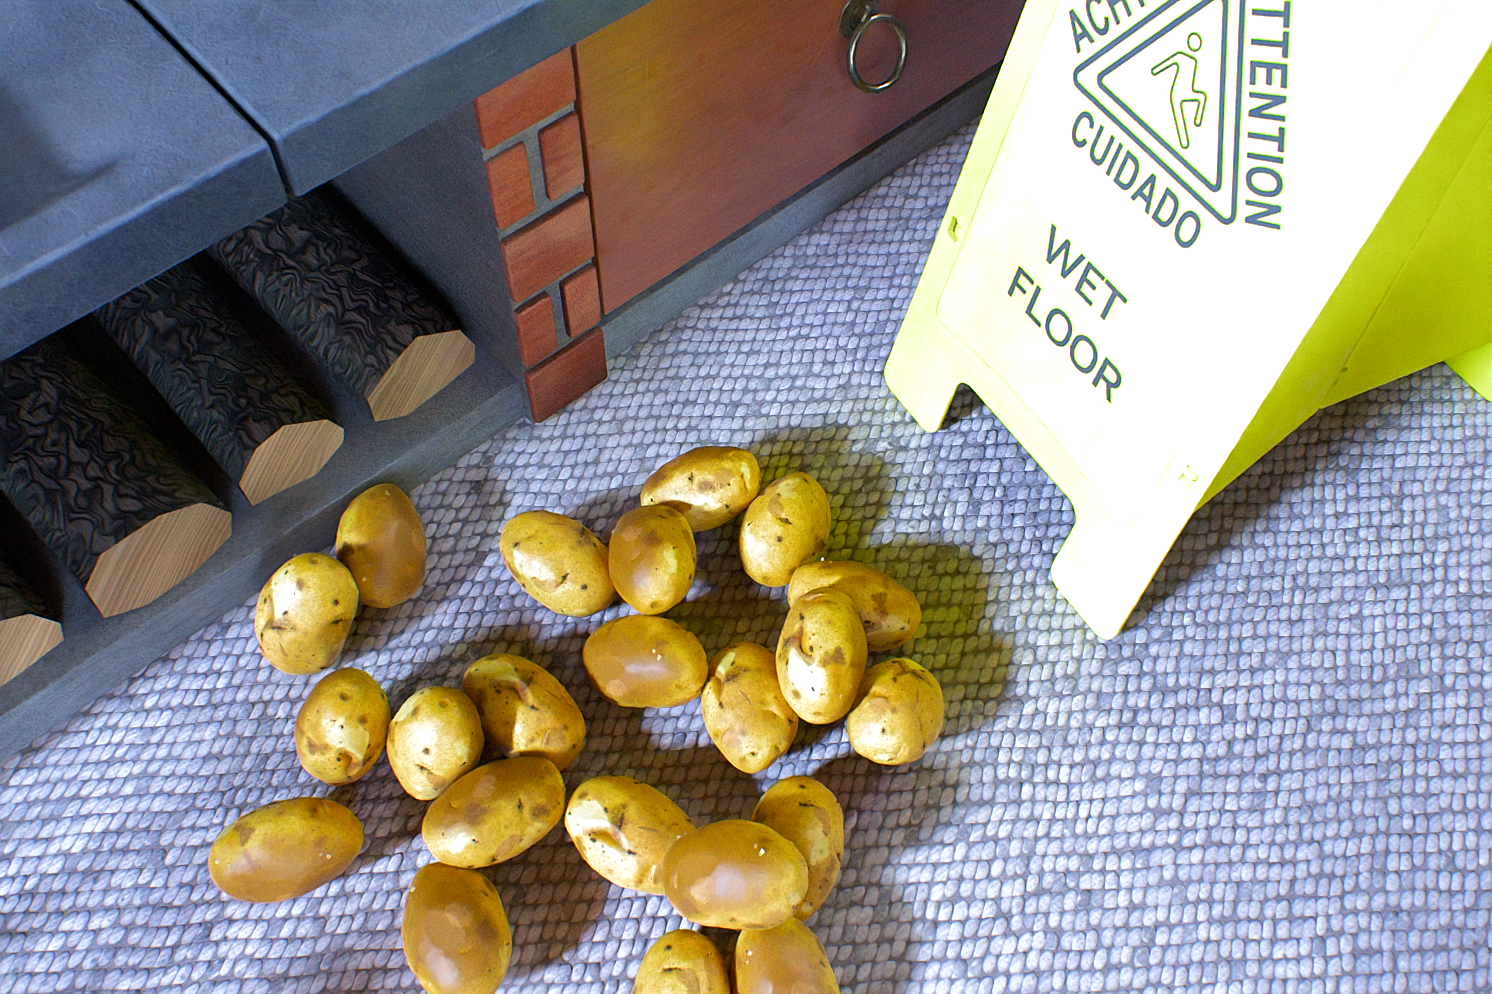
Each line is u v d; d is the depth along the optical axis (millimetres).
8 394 992
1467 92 739
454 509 1087
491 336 1083
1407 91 695
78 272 704
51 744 981
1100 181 873
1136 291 879
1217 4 760
